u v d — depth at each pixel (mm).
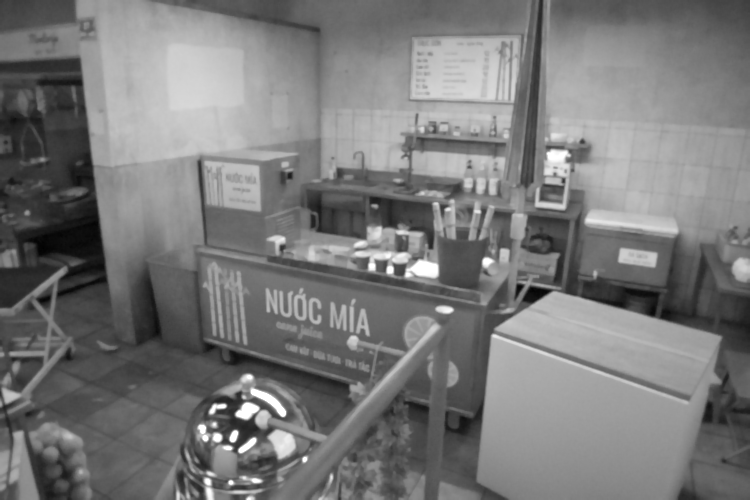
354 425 442
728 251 3570
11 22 7244
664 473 1799
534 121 2376
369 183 5222
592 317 2319
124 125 3270
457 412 2635
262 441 1554
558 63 4300
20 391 3010
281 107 4807
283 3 5266
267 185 2928
